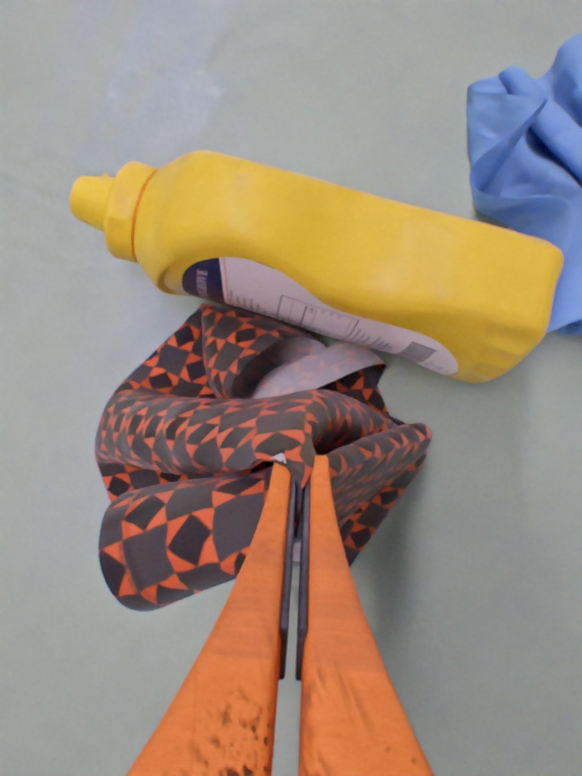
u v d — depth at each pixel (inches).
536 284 7.22
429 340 8.13
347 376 10.64
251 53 11.22
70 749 10.71
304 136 11.15
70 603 10.81
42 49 11.24
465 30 11.22
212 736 2.57
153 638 10.78
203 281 8.49
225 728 2.60
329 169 11.12
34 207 11.12
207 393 10.62
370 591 10.80
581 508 10.85
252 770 2.46
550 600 10.78
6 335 11.02
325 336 10.99
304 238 7.41
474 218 11.07
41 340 11.01
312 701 2.76
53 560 10.85
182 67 11.21
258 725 2.63
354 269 7.58
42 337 11.01
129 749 10.70
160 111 11.18
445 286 7.29
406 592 10.80
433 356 8.57
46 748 10.71
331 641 3.04
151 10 11.26
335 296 7.74
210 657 2.93
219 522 4.91
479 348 7.82
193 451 6.04
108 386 10.97
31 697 10.75
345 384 10.65
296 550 9.47
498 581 10.80
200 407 7.07
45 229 11.10
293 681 10.74
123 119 11.18
